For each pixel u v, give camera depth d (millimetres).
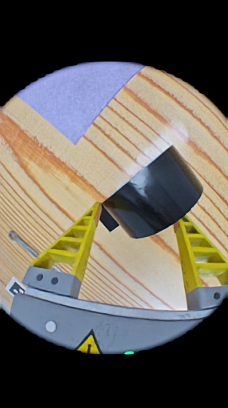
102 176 193
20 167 216
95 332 53
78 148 189
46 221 233
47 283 73
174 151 101
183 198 95
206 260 90
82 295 266
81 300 70
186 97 145
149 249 209
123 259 223
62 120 179
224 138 148
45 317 58
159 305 237
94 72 153
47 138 194
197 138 156
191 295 69
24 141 202
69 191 210
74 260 92
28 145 203
